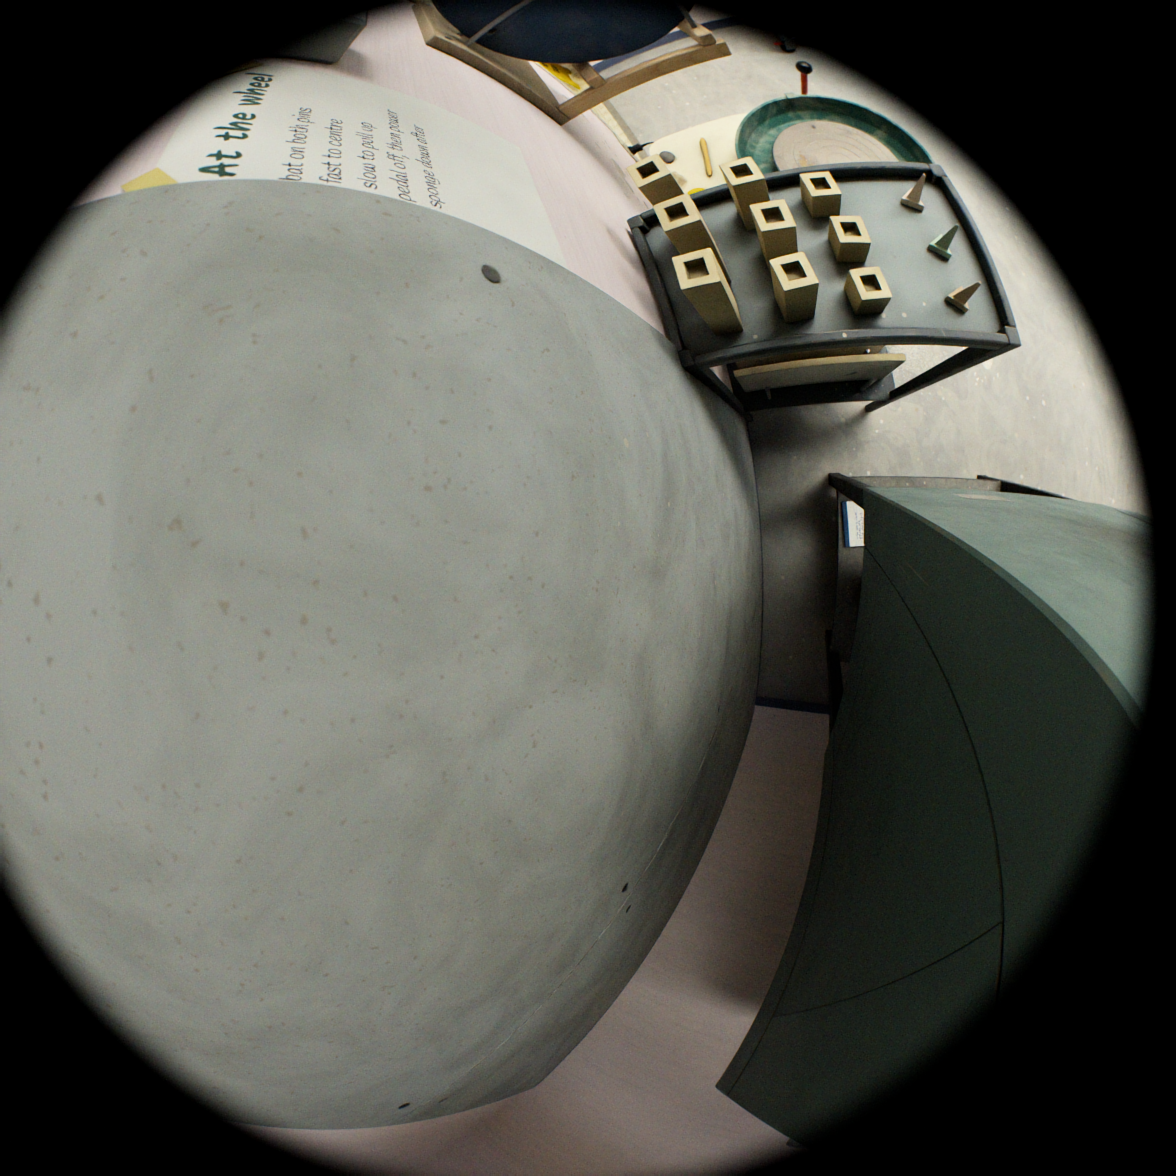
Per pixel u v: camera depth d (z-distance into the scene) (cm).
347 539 8.7
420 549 10.6
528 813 15.0
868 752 30.0
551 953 17.8
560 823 17.2
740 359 30.2
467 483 11.8
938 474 54.9
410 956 9.1
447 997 10.2
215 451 5.5
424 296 9.3
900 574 26.1
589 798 19.5
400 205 7.2
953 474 50.6
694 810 47.6
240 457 6.0
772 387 62.8
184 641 5.2
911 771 16.2
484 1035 11.8
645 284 29.9
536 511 14.7
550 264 14.5
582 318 17.1
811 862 38.0
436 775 11.1
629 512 21.5
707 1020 28.8
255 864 5.7
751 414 92.8
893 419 60.0
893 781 19.4
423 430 10.2
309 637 7.9
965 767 8.5
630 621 22.0
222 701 5.9
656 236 26.6
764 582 113.4
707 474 38.7
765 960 37.6
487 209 11.5
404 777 10.1
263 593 6.9
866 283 13.7
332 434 7.9
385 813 9.4
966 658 11.1
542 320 14.3
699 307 22.9
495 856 13.3
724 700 54.2
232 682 6.2
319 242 5.7
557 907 17.8
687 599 31.7
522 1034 15.5
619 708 21.6
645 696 24.8
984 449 38.3
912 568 22.3
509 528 13.5
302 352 6.7
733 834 76.6
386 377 8.9
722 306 22.1
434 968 9.9
